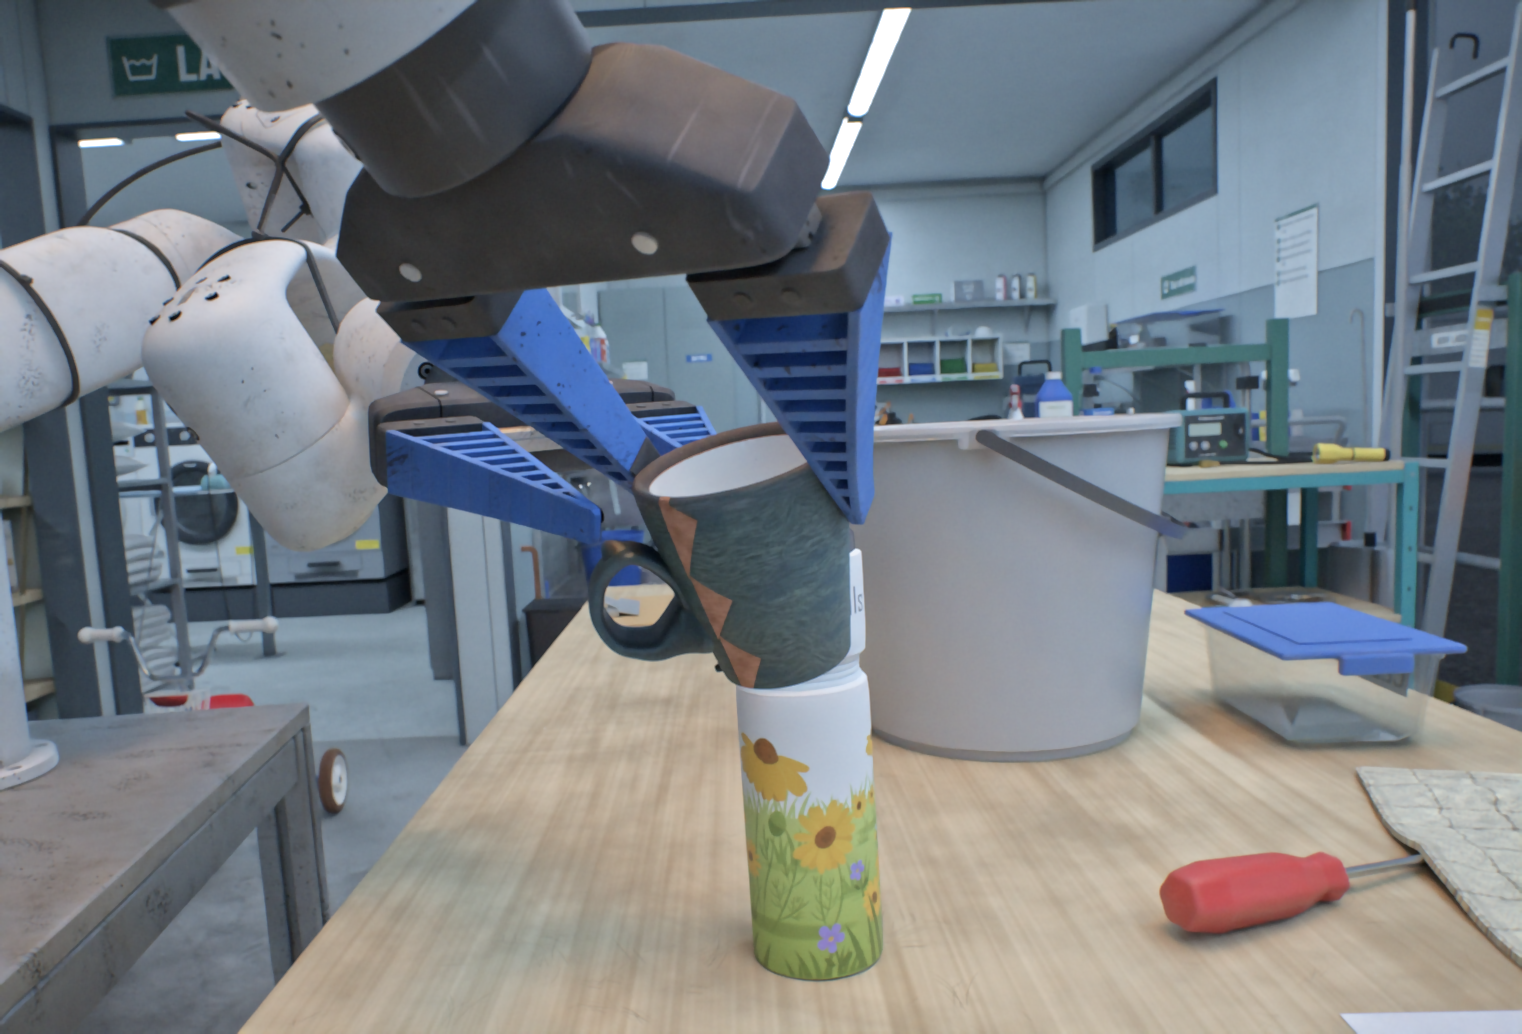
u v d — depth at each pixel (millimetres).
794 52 4406
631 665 1138
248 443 505
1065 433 699
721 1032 438
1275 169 4062
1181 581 4548
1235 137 4365
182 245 761
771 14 3448
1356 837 594
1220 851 587
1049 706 747
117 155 5355
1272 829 613
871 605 802
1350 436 3658
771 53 4405
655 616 1410
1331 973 455
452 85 199
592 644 1261
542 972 495
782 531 300
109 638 2549
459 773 798
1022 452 688
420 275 263
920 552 751
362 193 244
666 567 325
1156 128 5170
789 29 4141
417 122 203
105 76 3398
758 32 4157
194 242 767
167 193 6199
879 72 4488
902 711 794
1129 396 5706
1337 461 2609
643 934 528
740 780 752
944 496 732
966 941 503
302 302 607
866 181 6909
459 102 202
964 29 4229
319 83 187
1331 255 3715
